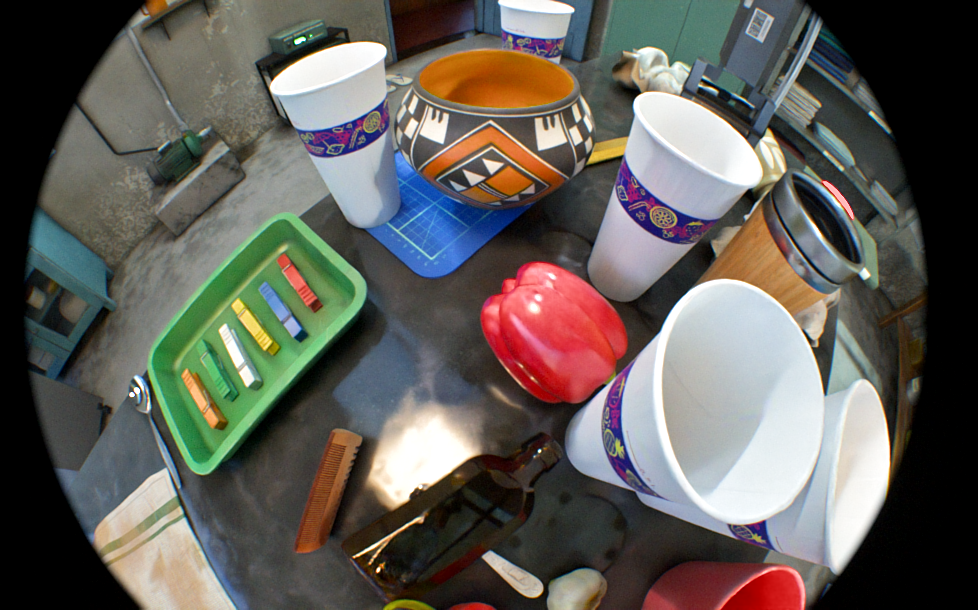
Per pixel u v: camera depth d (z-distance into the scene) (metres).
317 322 0.271
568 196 0.339
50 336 0.710
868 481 0.068
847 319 1.062
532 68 0.258
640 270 0.229
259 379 0.242
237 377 0.247
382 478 0.220
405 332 0.272
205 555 0.171
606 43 1.509
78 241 0.892
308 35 1.201
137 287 1.161
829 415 0.075
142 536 0.162
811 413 0.080
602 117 0.419
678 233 0.178
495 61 0.260
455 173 0.223
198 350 0.241
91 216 0.921
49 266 0.616
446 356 0.262
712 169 0.183
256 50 1.198
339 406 0.244
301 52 1.348
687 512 0.144
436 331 0.272
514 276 0.294
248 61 1.213
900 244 0.897
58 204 0.692
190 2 0.686
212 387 0.241
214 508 0.194
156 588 0.137
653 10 1.124
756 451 0.103
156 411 0.228
